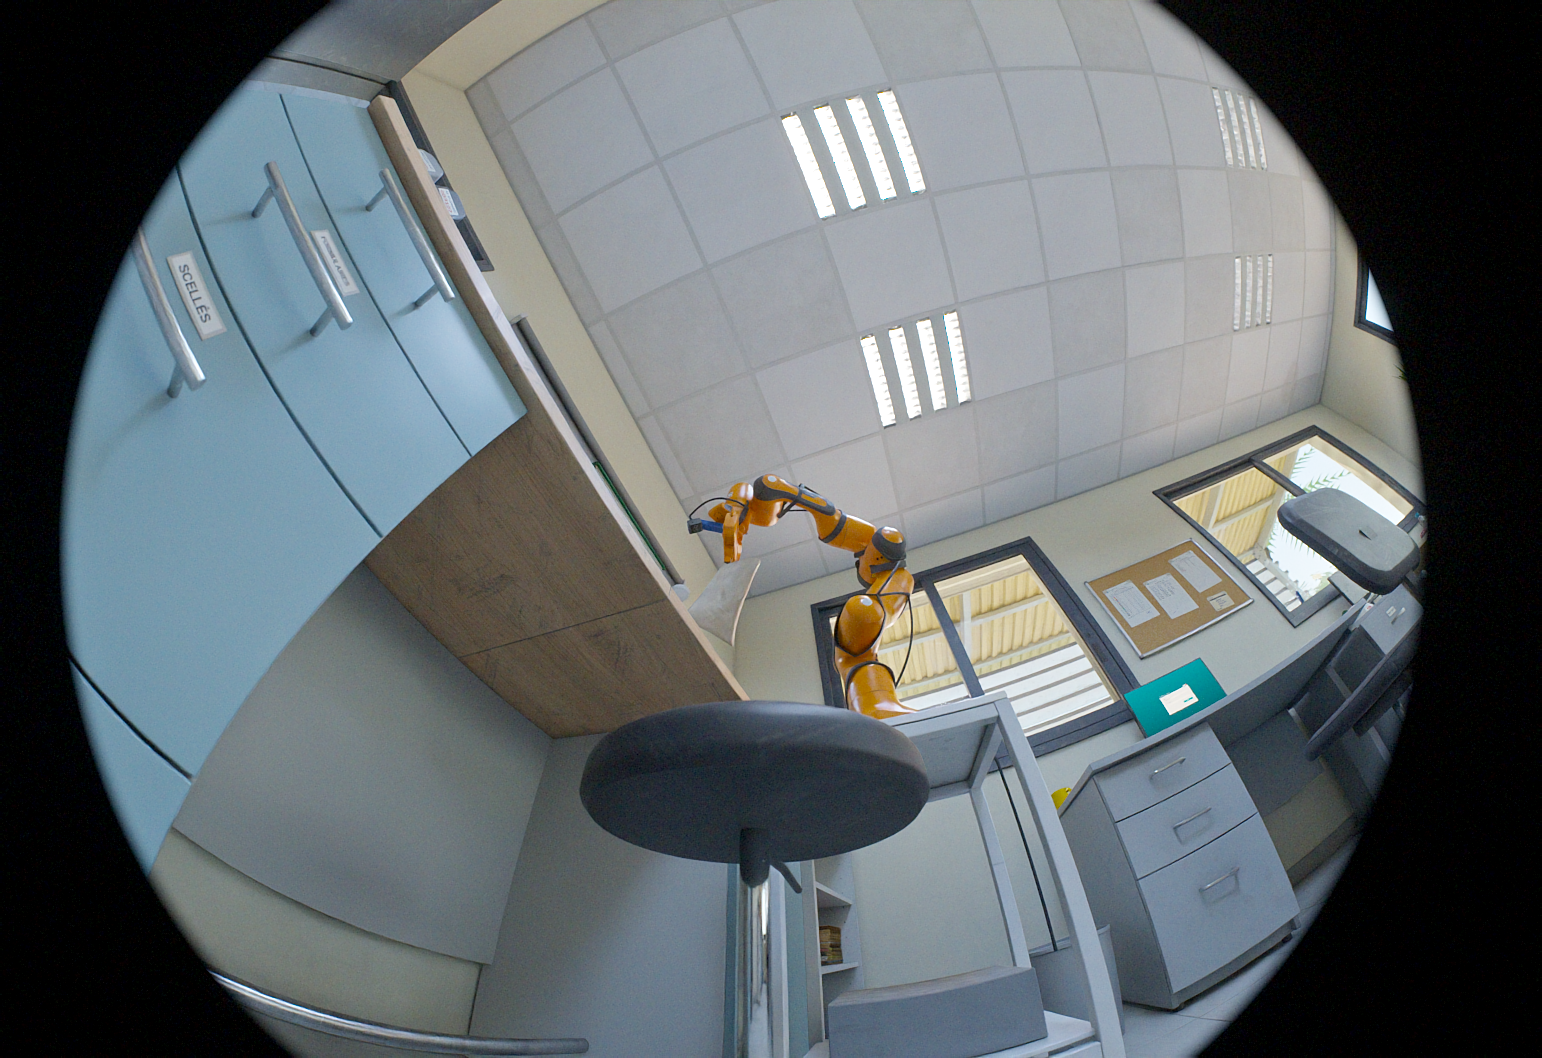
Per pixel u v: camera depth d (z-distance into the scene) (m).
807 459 2.488
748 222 1.716
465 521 0.598
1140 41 0.730
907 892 1.330
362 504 0.249
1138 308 1.753
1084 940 0.284
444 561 0.649
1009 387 2.156
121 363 0.070
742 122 1.416
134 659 0.076
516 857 0.743
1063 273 1.721
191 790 0.232
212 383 0.136
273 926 0.255
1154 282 1.634
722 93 1.325
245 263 0.148
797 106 1.358
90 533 0.059
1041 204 1.517
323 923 0.334
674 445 2.440
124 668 0.069
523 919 0.621
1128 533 2.126
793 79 1.275
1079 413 2.209
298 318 0.200
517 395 0.475
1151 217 1.406
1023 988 0.296
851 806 0.304
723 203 1.659
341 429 0.239
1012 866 1.229
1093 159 1.298
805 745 0.256
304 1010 0.132
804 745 0.256
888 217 1.668
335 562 0.218
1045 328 1.923
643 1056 0.376
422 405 0.325
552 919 0.612
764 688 2.470
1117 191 1.372
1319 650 0.645
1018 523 2.630
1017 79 1.123
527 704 0.914
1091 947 0.273
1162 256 1.527
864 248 1.771
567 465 0.544
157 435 0.101
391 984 0.367
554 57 1.142
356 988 0.308
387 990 0.353
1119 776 0.807
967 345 2.033
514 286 1.457
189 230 0.094
